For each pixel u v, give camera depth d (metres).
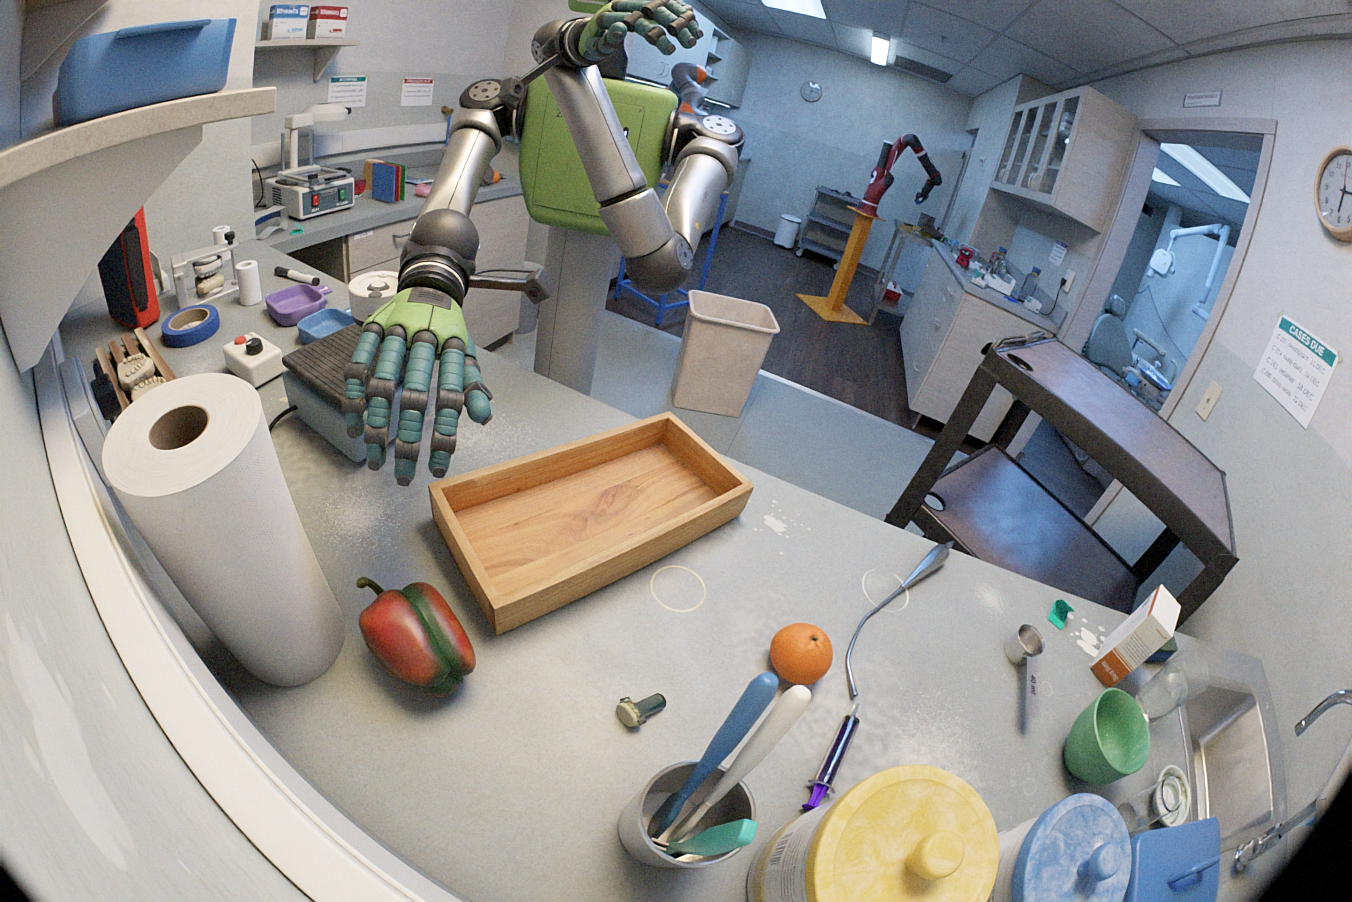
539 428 0.621
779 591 0.470
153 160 0.205
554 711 0.326
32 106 0.290
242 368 0.531
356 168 1.743
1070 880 0.107
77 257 0.172
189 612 0.282
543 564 0.437
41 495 0.112
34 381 0.191
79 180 0.153
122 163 0.182
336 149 1.598
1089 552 0.898
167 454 0.176
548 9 2.012
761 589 0.469
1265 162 0.517
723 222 5.443
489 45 2.085
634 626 0.410
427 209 0.730
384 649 0.284
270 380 0.572
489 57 2.130
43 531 0.093
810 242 5.449
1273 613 0.322
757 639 0.417
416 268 0.377
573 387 1.168
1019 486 1.106
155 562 0.301
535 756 0.290
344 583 0.372
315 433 0.517
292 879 0.070
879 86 4.445
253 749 0.112
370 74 1.586
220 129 0.764
